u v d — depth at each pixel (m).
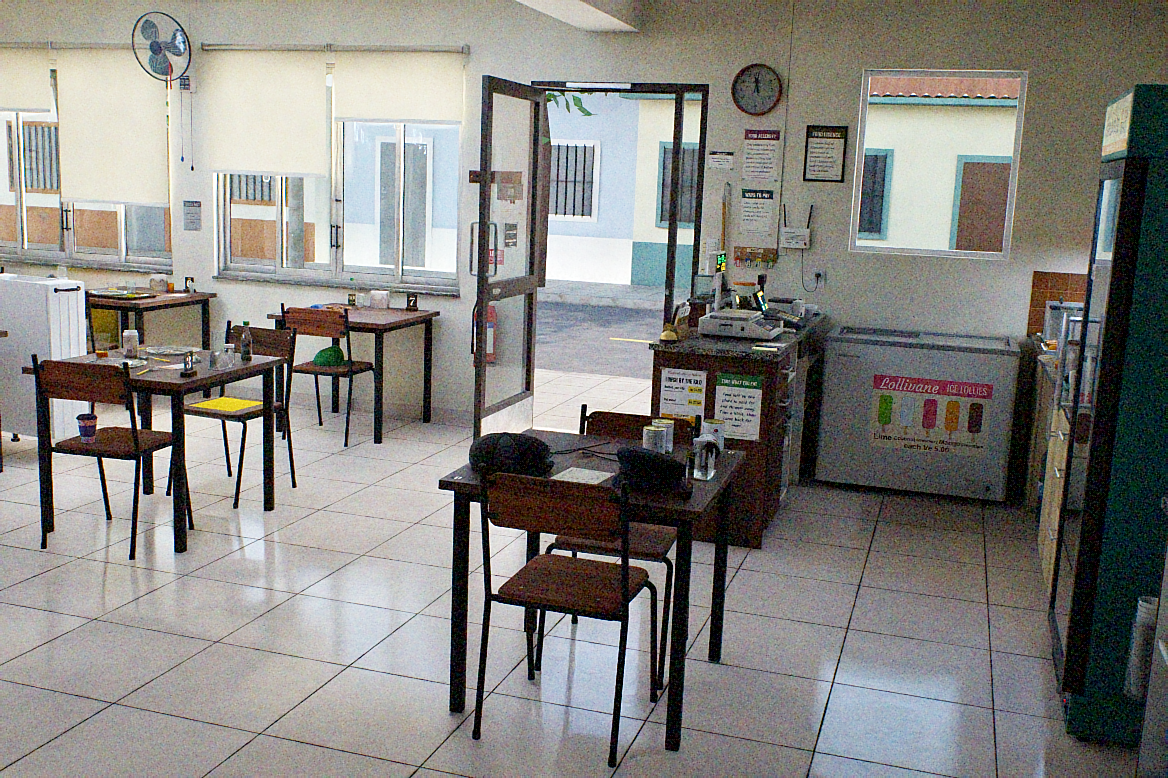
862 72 6.672
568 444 3.977
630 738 3.476
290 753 3.300
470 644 4.120
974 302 6.679
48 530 5.136
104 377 4.734
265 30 7.786
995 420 6.165
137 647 3.973
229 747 3.319
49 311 6.224
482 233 6.576
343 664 3.908
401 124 7.642
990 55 6.453
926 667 4.092
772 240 6.975
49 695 3.591
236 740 3.361
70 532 5.161
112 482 5.989
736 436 5.291
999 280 6.619
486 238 6.599
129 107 8.151
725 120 6.950
